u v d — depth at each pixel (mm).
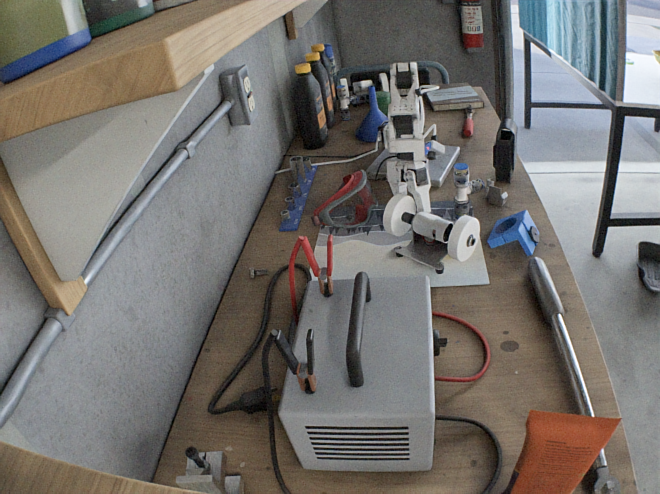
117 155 285
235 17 185
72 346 413
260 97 1039
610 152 1691
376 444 442
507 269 729
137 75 136
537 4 2289
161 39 129
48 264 356
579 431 301
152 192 553
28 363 329
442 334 645
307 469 499
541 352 584
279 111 1191
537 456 324
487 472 464
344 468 485
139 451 506
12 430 311
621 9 1288
